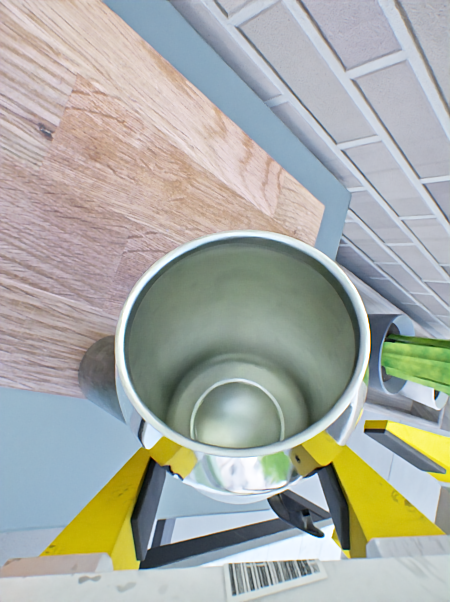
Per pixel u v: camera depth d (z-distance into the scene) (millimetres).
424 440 152
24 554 810
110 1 307
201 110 373
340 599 50
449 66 350
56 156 287
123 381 82
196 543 420
